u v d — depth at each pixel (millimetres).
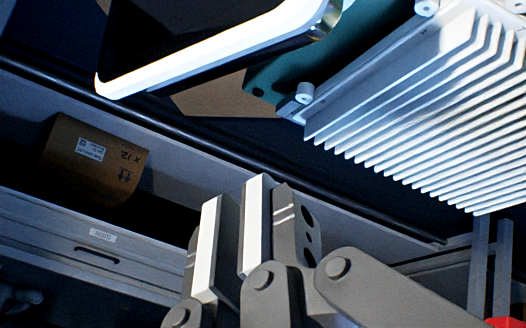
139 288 1957
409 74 479
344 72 554
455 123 527
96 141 2475
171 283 2027
